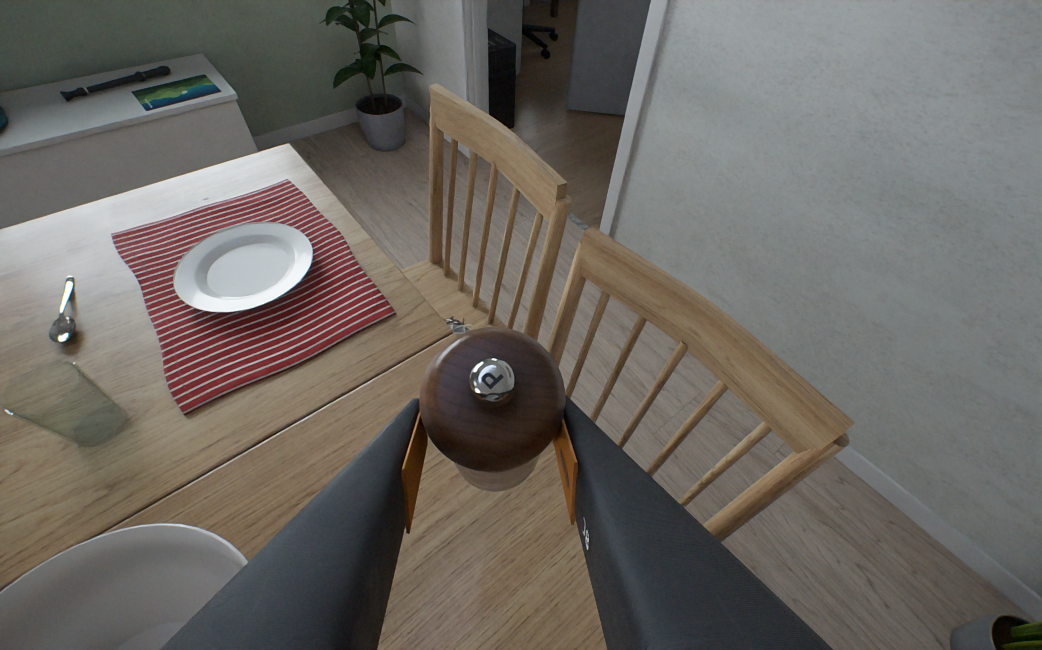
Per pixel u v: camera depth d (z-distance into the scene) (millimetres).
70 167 1452
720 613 80
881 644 1081
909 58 832
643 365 1539
